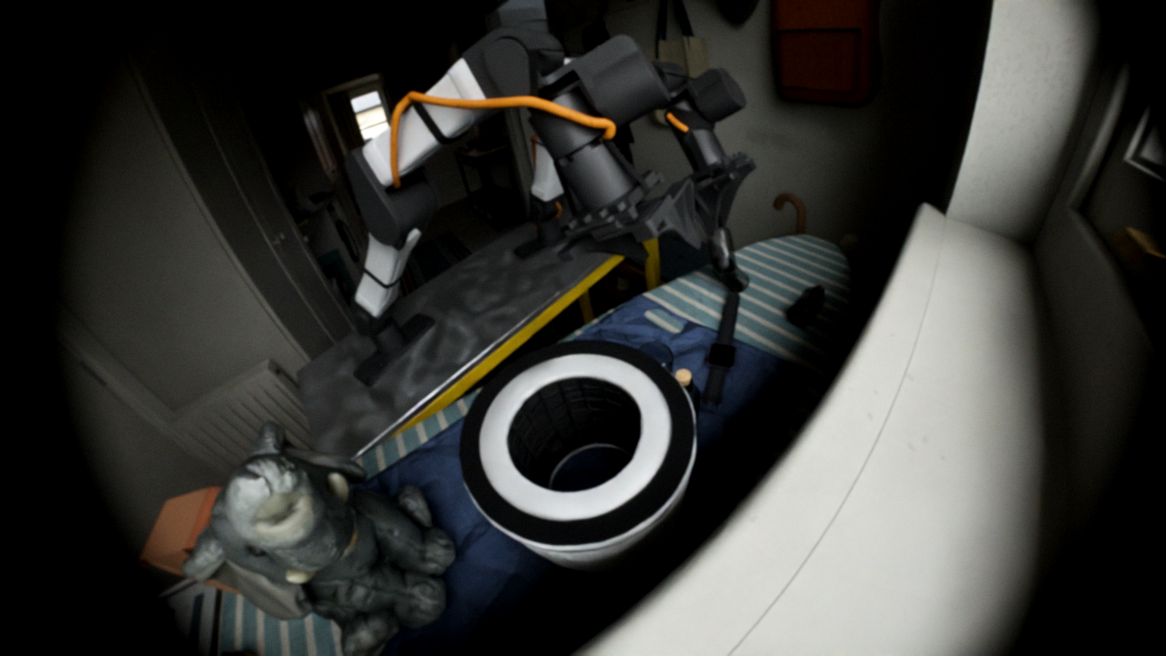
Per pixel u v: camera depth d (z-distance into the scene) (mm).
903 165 736
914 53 574
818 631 73
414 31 3171
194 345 655
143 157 443
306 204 2056
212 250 643
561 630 199
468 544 271
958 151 360
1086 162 137
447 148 4072
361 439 418
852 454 130
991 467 96
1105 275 96
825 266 583
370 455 368
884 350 176
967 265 222
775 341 457
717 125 1216
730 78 411
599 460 348
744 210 1310
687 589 99
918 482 107
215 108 745
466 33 2616
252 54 2157
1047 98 162
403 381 521
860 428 140
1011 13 155
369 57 2990
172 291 581
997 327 160
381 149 309
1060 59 139
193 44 629
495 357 591
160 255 537
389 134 301
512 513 174
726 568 103
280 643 158
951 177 386
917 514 96
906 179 745
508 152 3032
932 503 96
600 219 285
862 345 186
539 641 191
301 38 2421
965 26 447
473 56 236
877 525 99
